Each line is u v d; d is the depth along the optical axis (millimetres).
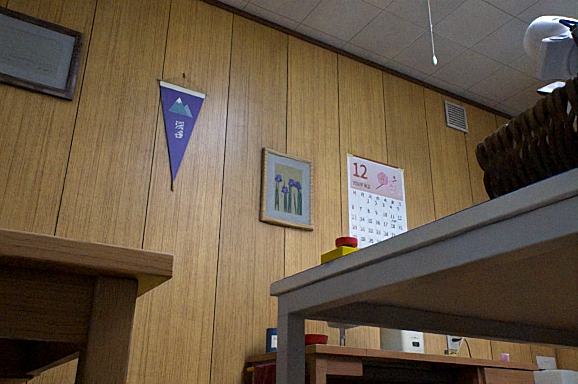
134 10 2478
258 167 2544
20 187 1987
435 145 3242
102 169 2163
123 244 2109
